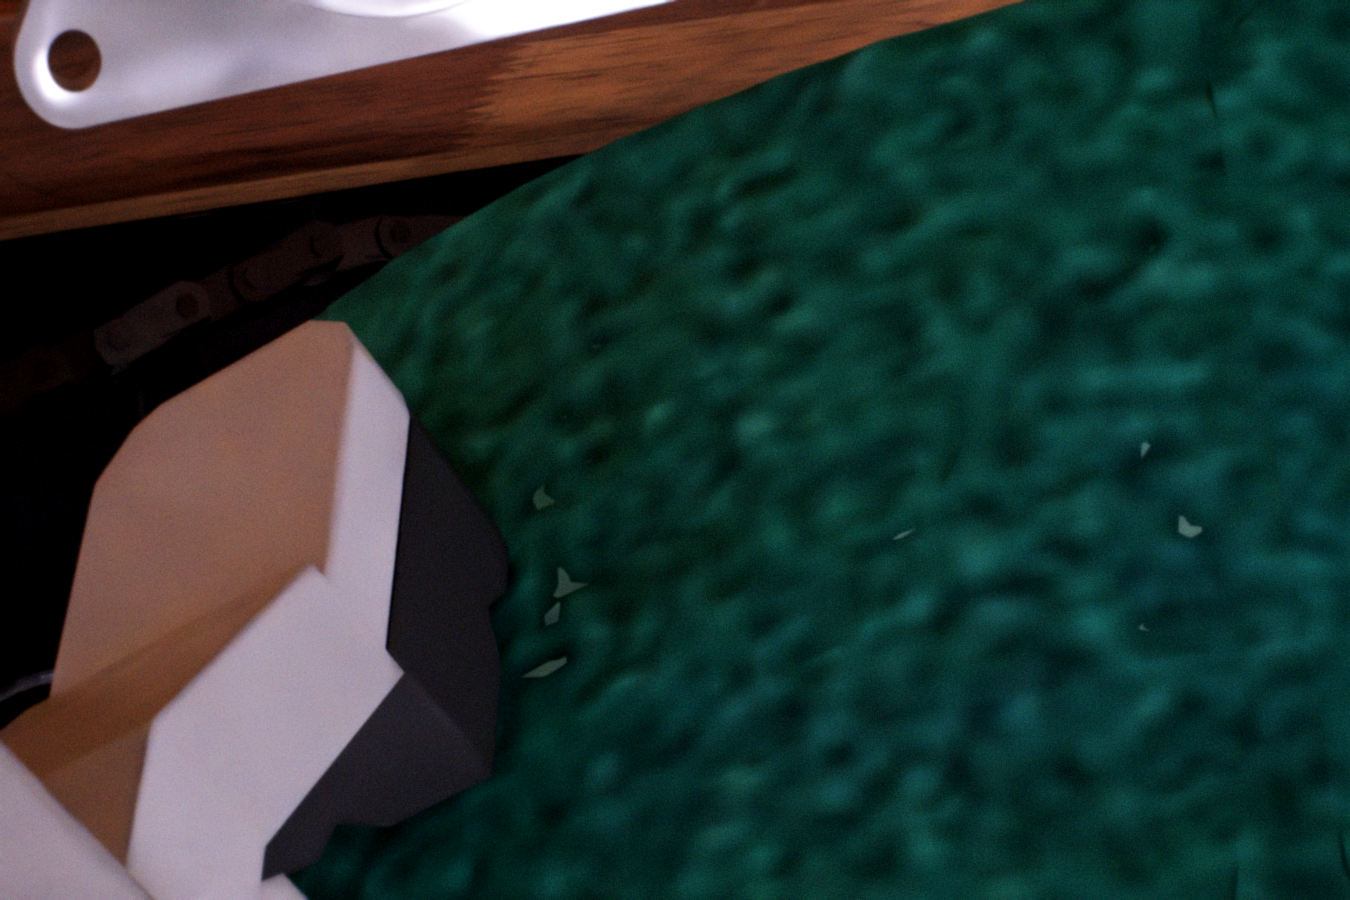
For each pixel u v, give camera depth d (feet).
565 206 0.533
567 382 0.513
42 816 0.311
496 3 1.071
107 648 0.462
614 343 0.512
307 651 0.423
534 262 0.531
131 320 1.518
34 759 0.403
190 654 0.412
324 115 1.596
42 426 1.602
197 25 1.041
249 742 0.397
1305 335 0.471
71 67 1.441
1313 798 0.435
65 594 1.582
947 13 1.741
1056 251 0.486
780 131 0.516
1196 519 0.459
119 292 1.639
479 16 1.070
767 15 1.657
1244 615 0.450
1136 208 0.486
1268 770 0.438
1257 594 0.451
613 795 0.469
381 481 0.464
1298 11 0.500
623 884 0.460
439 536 0.477
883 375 0.485
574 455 0.504
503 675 0.491
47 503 1.591
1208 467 0.462
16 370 1.488
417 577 0.465
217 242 1.669
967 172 0.498
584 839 0.467
